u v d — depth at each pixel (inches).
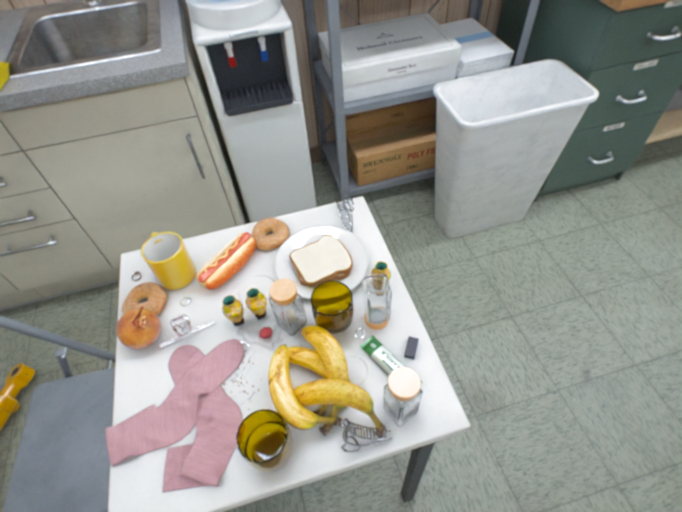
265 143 65.35
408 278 71.28
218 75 60.26
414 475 40.82
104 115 50.10
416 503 51.01
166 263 33.34
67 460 39.25
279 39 58.94
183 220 64.82
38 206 56.45
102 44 59.80
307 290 34.68
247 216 82.25
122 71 46.14
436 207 76.00
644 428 54.90
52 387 43.74
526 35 64.29
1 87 44.98
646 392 57.69
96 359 65.03
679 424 55.00
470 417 56.83
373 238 38.49
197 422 28.98
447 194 68.86
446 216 72.43
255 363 31.56
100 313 70.17
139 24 59.34
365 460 27.13
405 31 68.38
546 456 53.45
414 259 73.68
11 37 52.80
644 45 59.56
